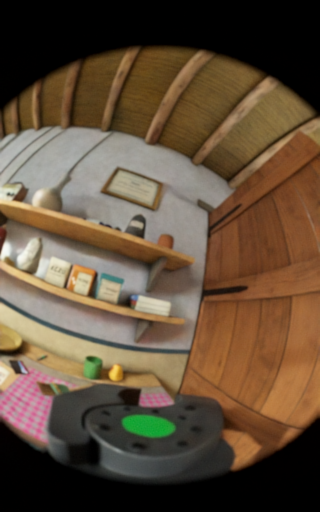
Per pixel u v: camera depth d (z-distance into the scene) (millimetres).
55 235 653
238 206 709
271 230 465
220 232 894
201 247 1001
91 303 453
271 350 312
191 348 803
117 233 545
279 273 383
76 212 726
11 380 136
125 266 771
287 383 174
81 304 639
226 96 405
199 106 624
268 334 357
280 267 393
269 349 322
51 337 529
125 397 62
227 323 599
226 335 572
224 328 605
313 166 178
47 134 704
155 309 547
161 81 385
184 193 1078
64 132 789
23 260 418
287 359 231
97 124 902
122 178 881
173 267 792
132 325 711
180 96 550
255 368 334
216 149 1076
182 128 937
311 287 235
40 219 495
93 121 852
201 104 593
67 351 543
